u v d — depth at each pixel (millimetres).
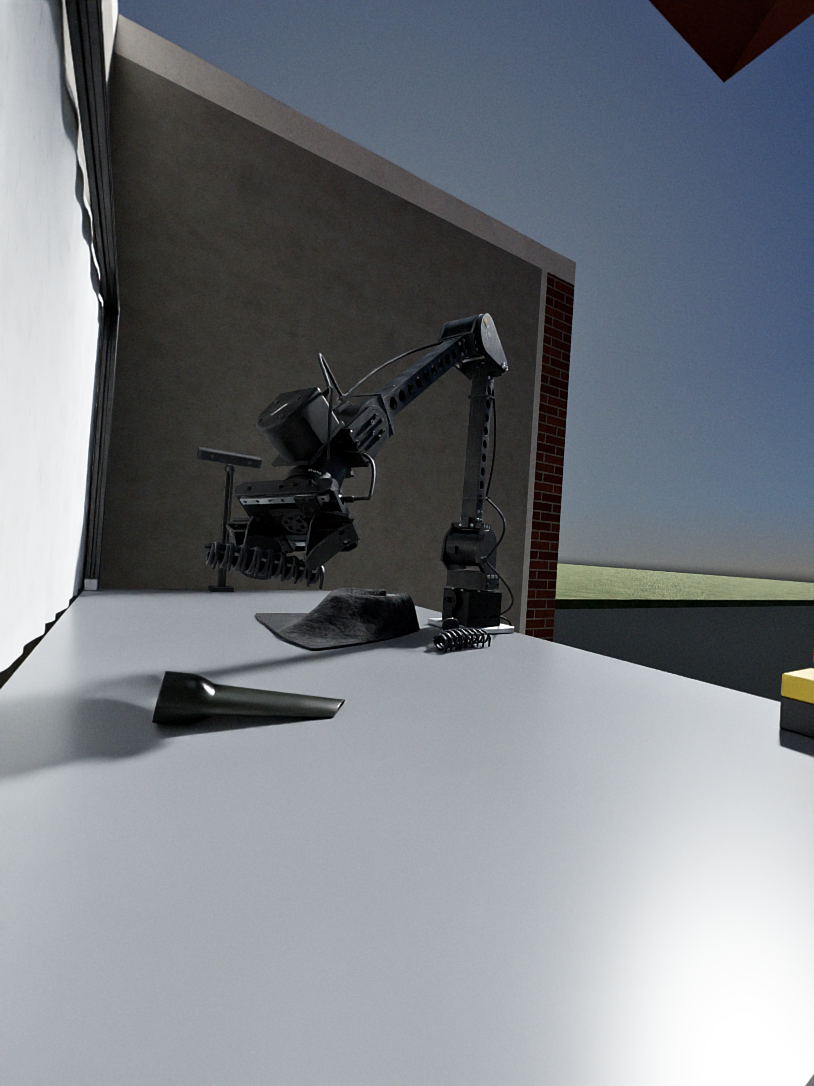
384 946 175
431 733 382
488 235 2652
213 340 1930
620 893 211
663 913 201
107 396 1153
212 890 197
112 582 1768
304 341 2125
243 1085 128
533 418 2860
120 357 1766
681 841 254
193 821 244
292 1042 139
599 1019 152
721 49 5151
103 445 1156
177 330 1862
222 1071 131
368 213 2272
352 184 2227
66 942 168
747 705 521
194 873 206
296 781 291
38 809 245
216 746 332
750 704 525
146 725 361
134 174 1776
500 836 248
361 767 315
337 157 2186
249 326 2001
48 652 550
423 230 2433
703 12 4863
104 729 348
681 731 425
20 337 444
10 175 381
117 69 1742
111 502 1761
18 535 483
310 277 2133
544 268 2881
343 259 2212
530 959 173
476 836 247
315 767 311
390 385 660
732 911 205
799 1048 147
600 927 191
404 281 2382
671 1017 155
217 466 1948
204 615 875
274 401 513
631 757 360
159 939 172
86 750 314
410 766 321
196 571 1916
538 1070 136
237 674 511
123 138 1756
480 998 157
